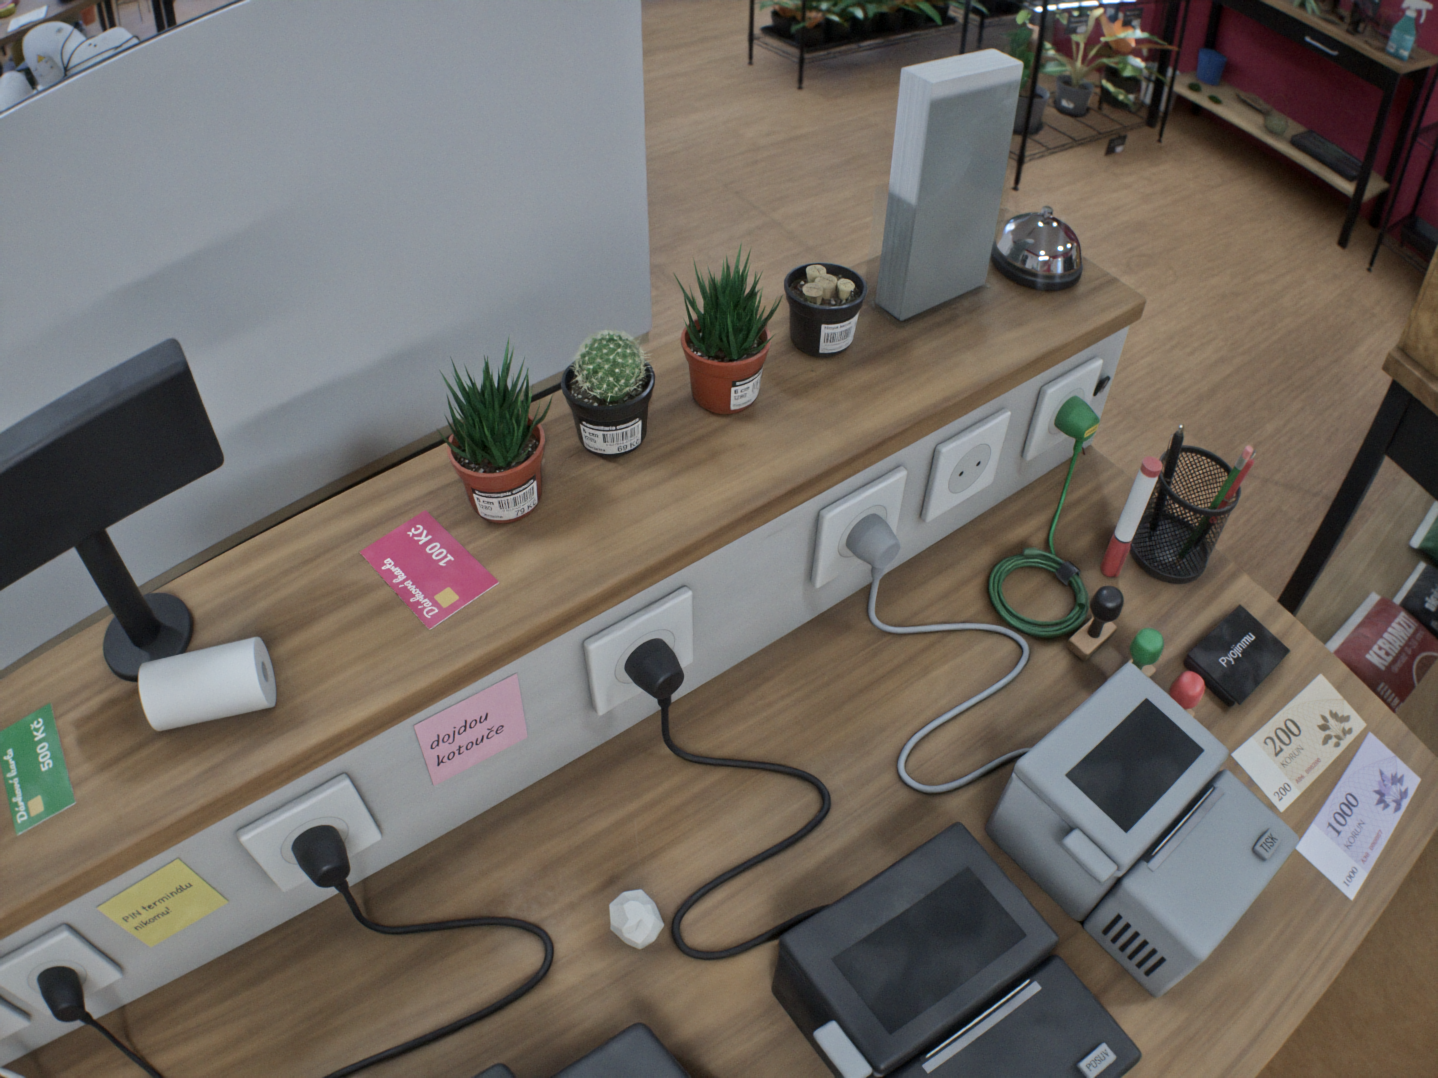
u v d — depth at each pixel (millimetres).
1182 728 659
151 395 492
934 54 3942
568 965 666
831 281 753
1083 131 3498
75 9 2619
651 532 668
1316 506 2219
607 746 781
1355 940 640
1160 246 2961
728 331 687
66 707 571
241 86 841
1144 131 3552
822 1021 570
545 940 672
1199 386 2502
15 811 516
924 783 758
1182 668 821
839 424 736
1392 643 1579
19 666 1060
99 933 552
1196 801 639
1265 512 2204
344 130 950
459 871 711
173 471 530
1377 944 918
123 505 520
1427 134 2558
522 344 1296
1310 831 709
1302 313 2767
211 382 1034
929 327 813
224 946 648
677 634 728
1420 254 3107
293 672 595
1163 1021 620
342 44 882
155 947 598
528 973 661
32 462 461
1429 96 2422
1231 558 2111
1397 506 1917
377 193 1025
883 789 755
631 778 763
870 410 746
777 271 2795
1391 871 676
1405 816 708
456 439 634
